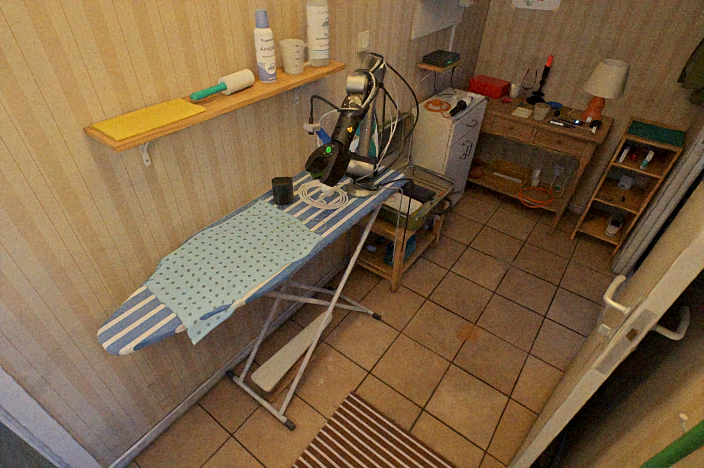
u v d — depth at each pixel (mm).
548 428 1165
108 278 1143
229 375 1814
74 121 906
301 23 1345
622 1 2223
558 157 2866
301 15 1330
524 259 2556
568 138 2373
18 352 1018
